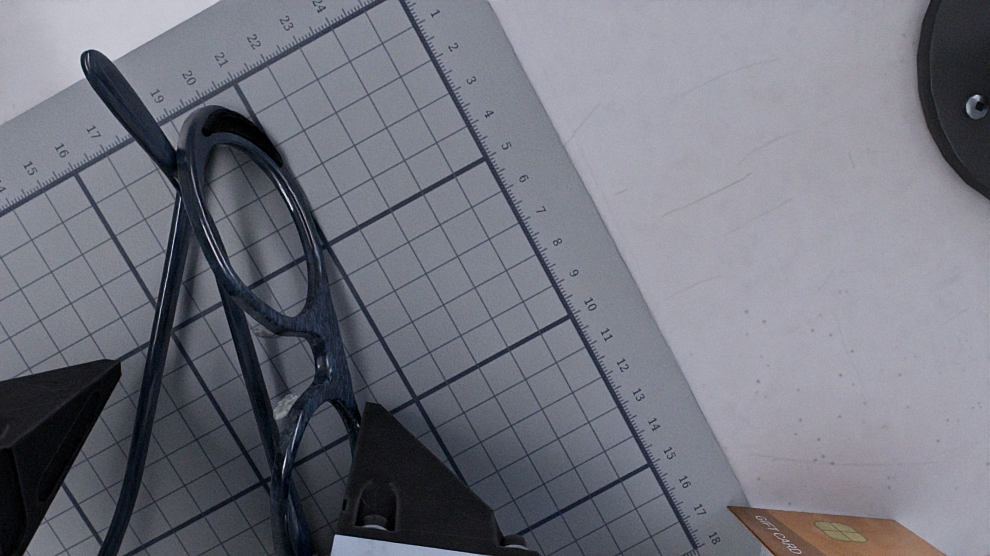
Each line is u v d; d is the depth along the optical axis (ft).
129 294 0.632
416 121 0.625
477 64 0.622
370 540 0.416
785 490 0.684
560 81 0.633
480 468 0.663
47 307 0.631
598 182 0.645
